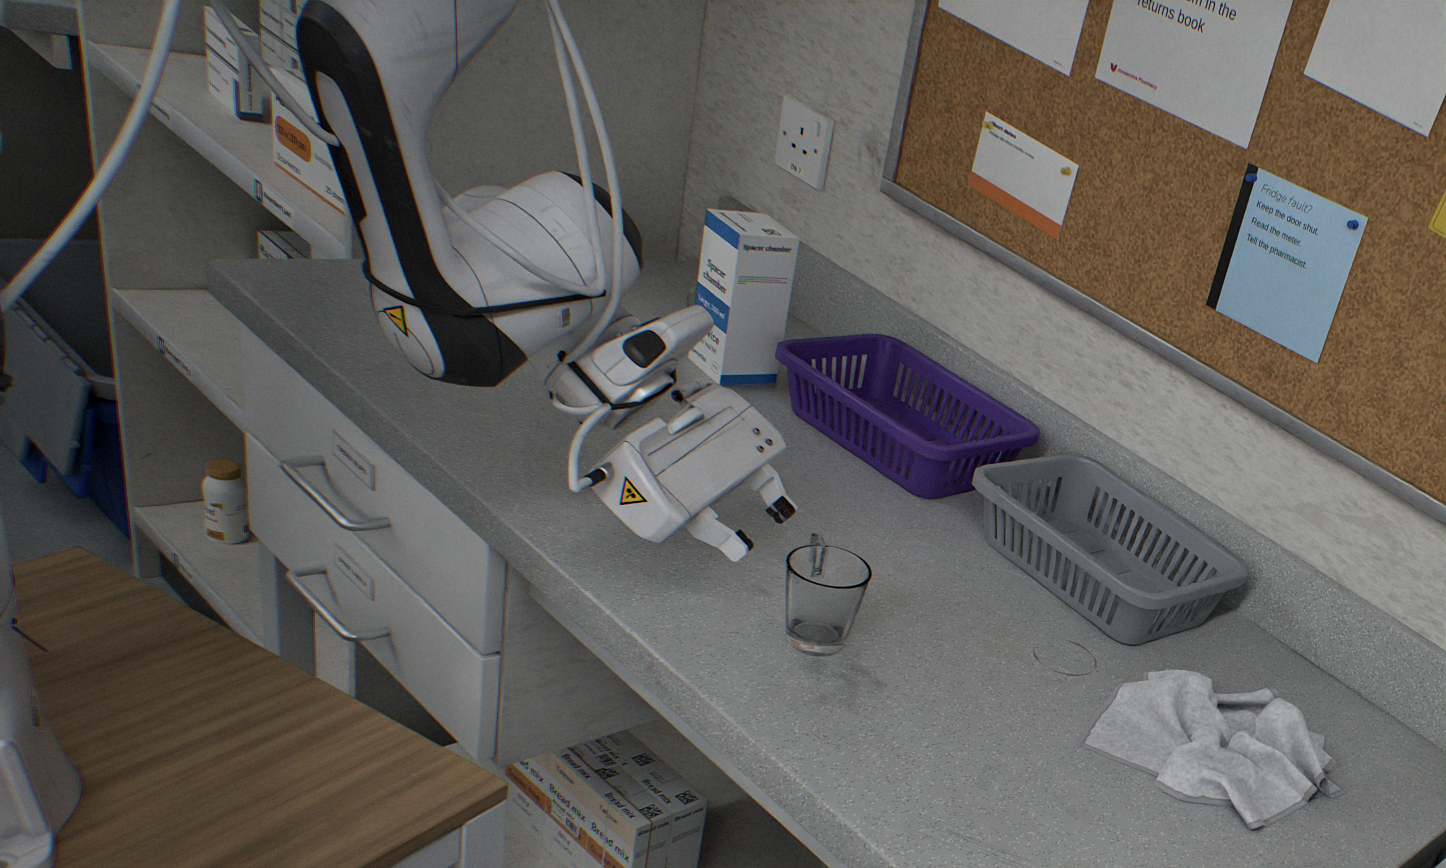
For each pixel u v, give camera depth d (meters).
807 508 1.302
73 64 2.779
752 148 1.708
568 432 1.270
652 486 0.969
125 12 1.807
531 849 1.750
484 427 1.226
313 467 1.304
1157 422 1.447
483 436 1.212
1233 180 1.306
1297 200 1.269
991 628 1.229
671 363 1.032
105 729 0.860
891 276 1.623
